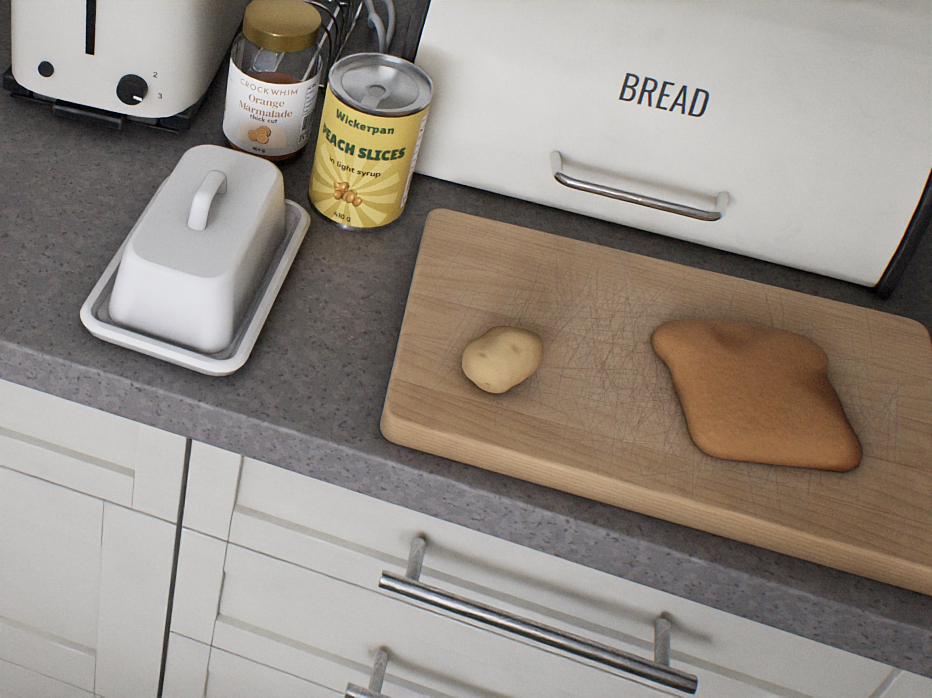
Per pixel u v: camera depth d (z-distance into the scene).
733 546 0.704
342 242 0.886
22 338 0.791
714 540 0.706
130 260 0.769
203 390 0.767
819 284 0.885
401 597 0.867
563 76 0.886
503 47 0.895
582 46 0.883
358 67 0.871
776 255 0.887
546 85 0.890
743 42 0.863
